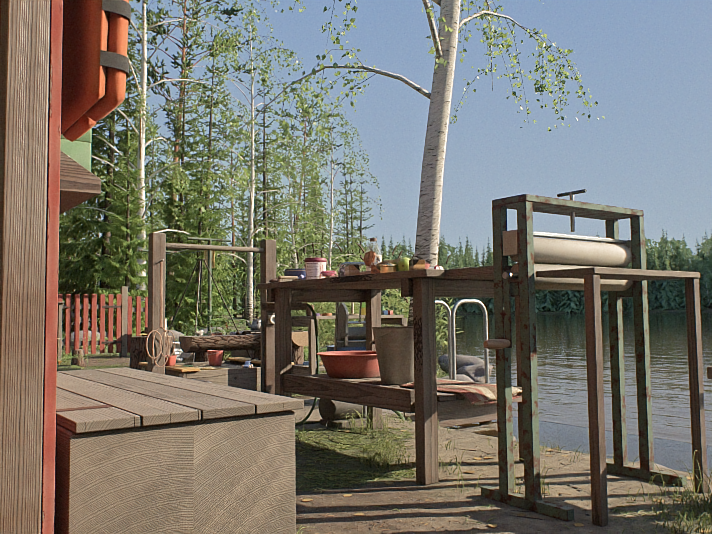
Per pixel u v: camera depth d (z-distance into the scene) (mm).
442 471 2802
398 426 3935
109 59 1266
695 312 2451
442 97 6560
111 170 21164
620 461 2712
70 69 1392
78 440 1251
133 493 1304
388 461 2986
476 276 2620
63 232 20282
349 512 2238
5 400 1149
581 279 2487
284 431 1505
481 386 2809
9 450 1148
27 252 1183
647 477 2618
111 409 1405
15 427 1155
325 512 2239
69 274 19918
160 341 4640
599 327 2107
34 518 1164
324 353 3627
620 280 2631
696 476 2320
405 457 3070
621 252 2646
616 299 2748
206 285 19330
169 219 25322
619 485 2545
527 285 2265
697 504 2193
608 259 2601
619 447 2718
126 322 10918
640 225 2679
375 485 2593
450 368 5707
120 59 1279
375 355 3383
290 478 1507
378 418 3841
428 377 2617
